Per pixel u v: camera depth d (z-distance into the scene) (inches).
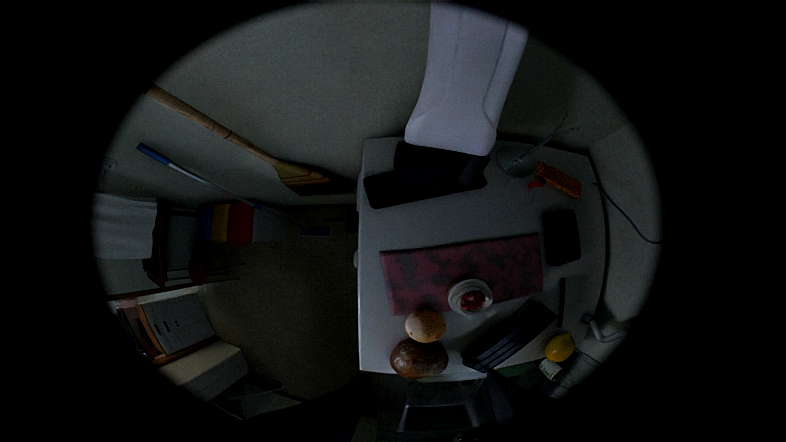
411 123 3.68
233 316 50.87
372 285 10.00
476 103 2.54
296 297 47.62
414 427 10.03
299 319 46.59
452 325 8.89
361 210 10.71
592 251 7.64
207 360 32.71
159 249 27.08
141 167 10.74
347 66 5.67
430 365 6.69
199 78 3.81
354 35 3.59
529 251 8.62
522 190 9.26
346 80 6.76
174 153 10.81
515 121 8.85
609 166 6.85
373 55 4.94
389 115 10.27
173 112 5.46
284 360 45.37
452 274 9.27
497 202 9.47
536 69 3.69
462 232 9.61
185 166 14.50
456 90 2.39
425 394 16.00
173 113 5.56
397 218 10.29
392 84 7.14
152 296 68.11
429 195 9.43
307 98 8.05
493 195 9.56
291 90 7.09
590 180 8.19
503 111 8.11
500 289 8.67
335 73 6.14
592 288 7.15
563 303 7.41
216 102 6.38
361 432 22.98
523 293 8.34
